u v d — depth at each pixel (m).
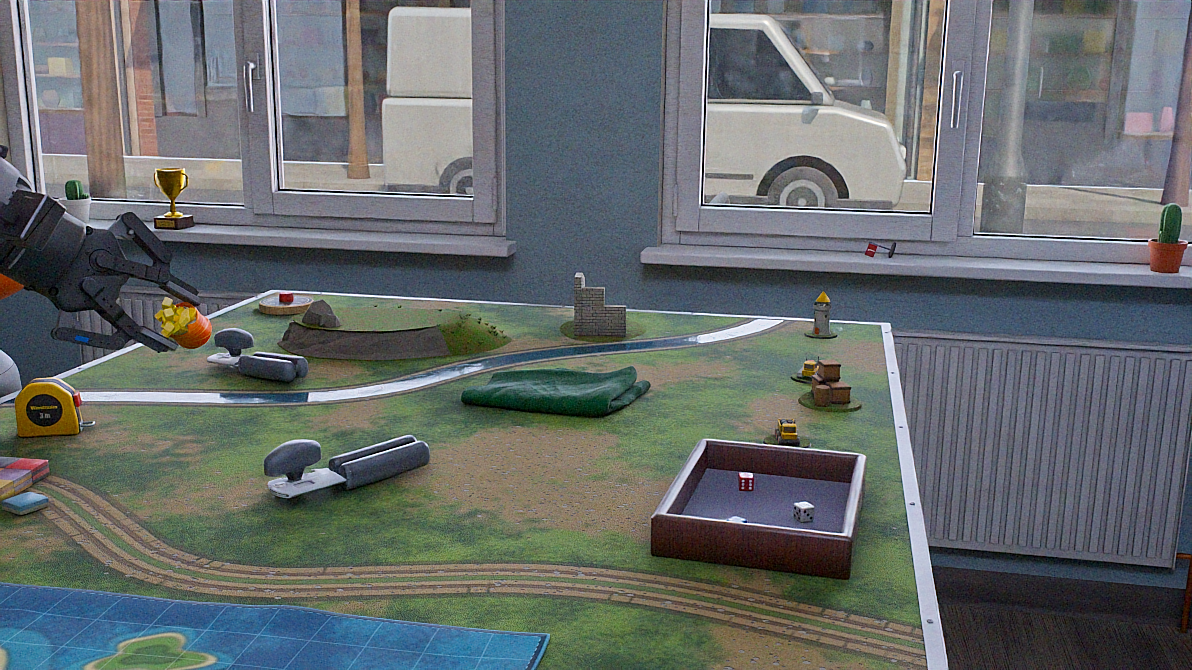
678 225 3.010
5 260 1.017
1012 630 2.907
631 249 3.016
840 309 2.940
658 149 2.945
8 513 1.220
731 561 1.112
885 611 1.025
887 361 1.876
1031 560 2.982
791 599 1.046
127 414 1.559
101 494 1.275
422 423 1.535
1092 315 2.820
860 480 1.228
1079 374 2.806
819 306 2.033
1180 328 2.785
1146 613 2.948
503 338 1.976
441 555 1.130
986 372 2.854
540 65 2.959
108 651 0.936
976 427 2.883
